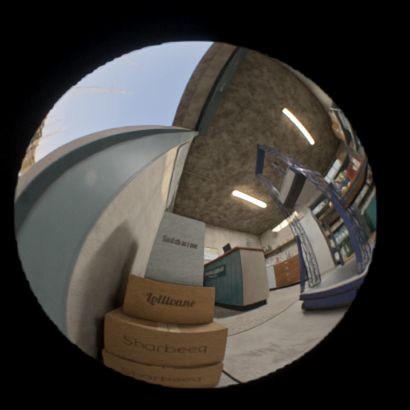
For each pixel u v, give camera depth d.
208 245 3.079
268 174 1.984
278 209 2.813
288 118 0.784
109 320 0.067
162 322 0.135
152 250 0.286
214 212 3.195
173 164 0.810
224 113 1.143
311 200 1.875
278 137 1.234
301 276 0.383
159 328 0.102
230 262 1.376
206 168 2.117
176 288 0.210
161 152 0.181
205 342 0.087
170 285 0.211
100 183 0.058
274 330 0.165
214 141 1.628
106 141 0.090
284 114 0.756
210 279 1.747
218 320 0.551
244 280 1.005
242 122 1.221
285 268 1.894
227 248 1.799
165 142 0.175
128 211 0.285
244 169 2.016
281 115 0.809
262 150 1.086
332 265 0.598
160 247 0.303
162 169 0.535
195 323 0.152
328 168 1.039
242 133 1.403
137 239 0.434
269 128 1.155
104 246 0.174
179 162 1.027
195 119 1.036
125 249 0.306
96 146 0.076
